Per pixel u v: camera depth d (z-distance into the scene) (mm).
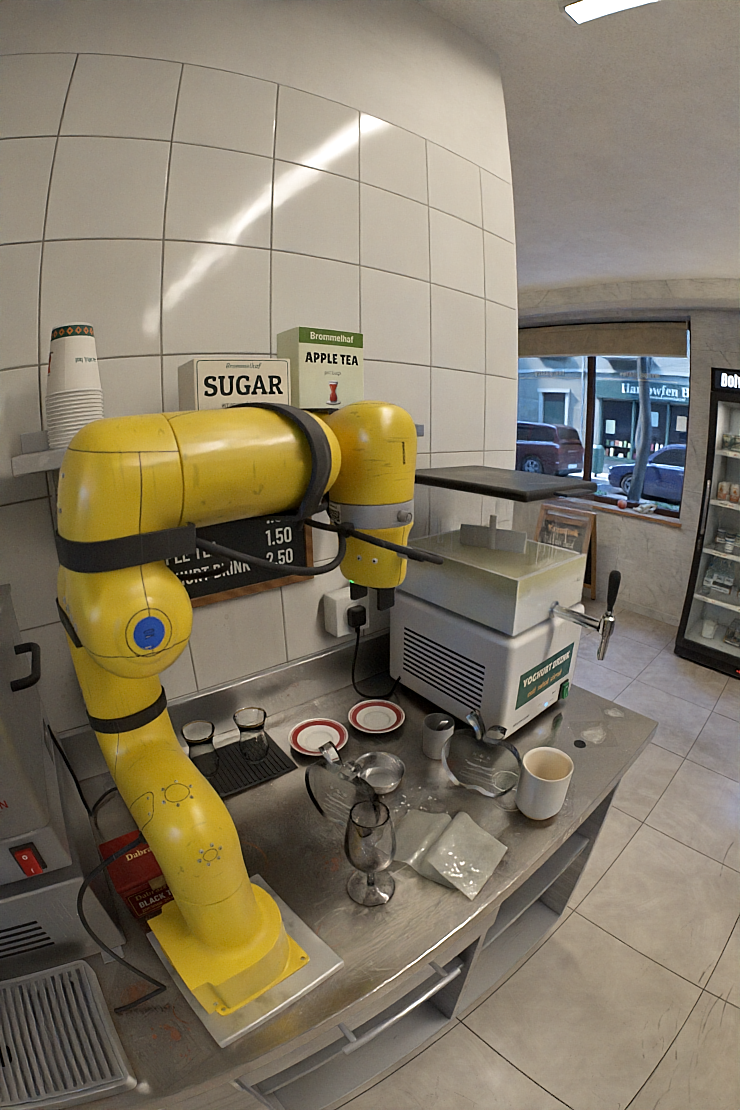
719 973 847
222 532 786
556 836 613
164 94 471
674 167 1246
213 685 859
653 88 797
